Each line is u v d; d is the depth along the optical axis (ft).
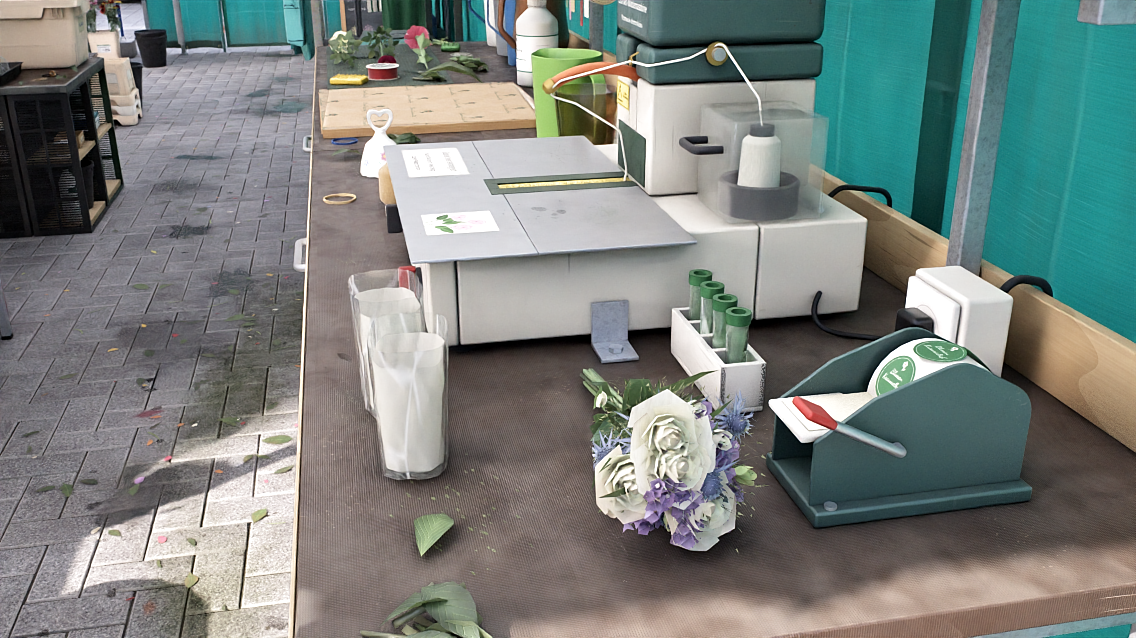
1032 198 4.555
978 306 3.210
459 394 3.360
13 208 14.572
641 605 2.364
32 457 8.963
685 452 2.406
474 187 4.132
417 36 10.405
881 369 2.783
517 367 3.549
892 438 2.631
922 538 2.603
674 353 3.613
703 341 3.332
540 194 4.032
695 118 3.951
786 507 2.736
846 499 2.672
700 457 2.426
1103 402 3.095
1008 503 2.742
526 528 2.652
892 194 5.848
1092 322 3.161
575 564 2.509
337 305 4.090
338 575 2.473
